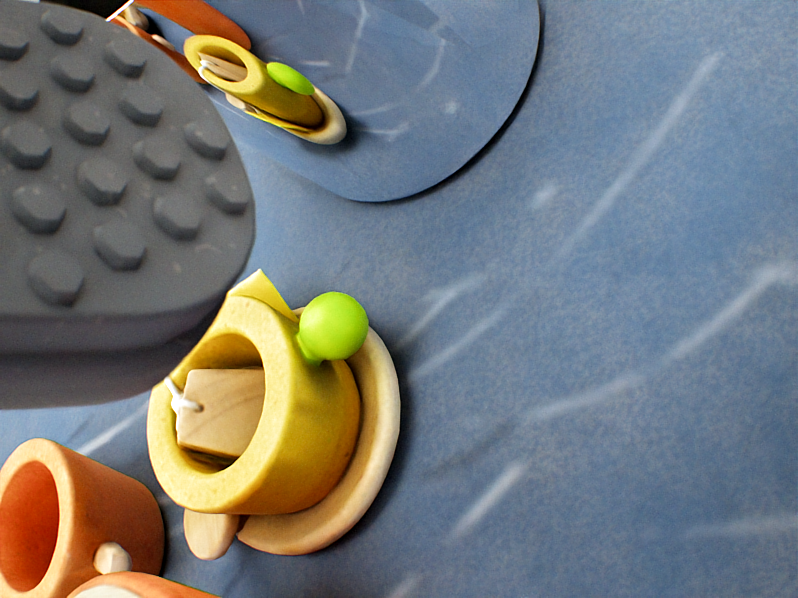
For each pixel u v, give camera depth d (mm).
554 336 202
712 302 179
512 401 204
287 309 238
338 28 185
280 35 181
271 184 285
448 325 222
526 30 222
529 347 205
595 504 182
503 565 192
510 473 198
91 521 238
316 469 208
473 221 227
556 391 197
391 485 218
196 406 219
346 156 220
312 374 205
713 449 169
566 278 205
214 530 228
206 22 173
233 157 55
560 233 209
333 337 198
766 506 158
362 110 205
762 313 171
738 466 165
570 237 207
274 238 275
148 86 54
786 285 169
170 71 56
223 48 180
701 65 197
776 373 165
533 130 224
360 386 224
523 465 197
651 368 184
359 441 219
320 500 220
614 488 181
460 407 213
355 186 236
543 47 230
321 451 207
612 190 203
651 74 205
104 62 52
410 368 226
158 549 259
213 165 54
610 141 208
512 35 217
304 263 263
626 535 176
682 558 166
